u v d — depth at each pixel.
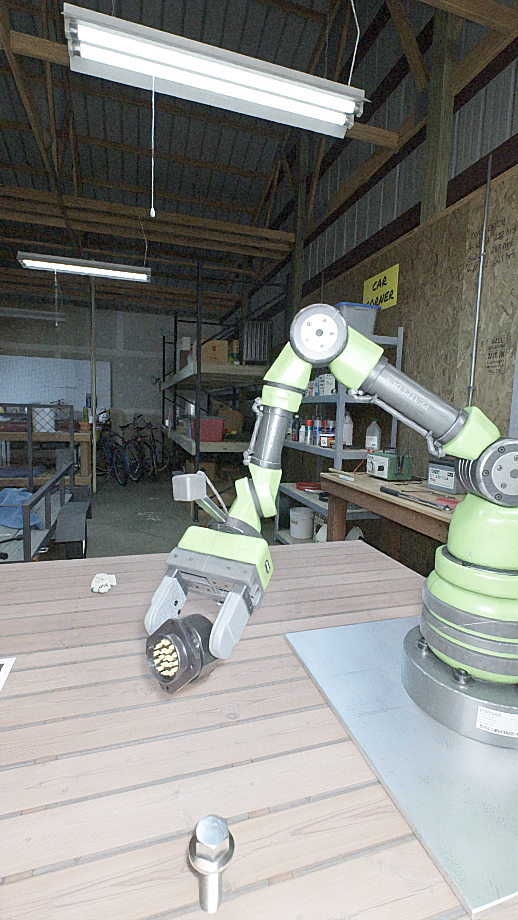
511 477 0.449
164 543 3.833
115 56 1.658
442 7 2.024
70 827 0.343
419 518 1.791
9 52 2.368
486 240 2.227
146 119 5.190
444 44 2.545
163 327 9.035
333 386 3.115
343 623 0.690
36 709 0.473
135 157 5.685
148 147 5.556
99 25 1.560
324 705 0.495
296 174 4.805
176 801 0.368
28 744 0.425
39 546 2.384
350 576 0.891
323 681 0.525
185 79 1.747
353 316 2.910
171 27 4.286
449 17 2.517
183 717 0.469
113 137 5.390
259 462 0.492
